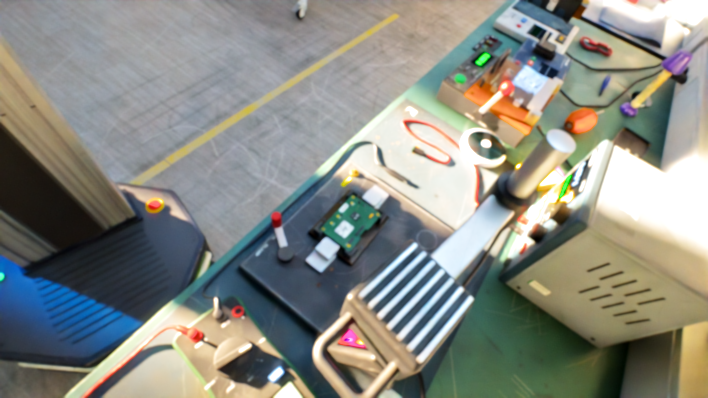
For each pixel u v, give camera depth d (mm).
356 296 207
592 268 408
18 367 965
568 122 747
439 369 448
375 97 1870
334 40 2093
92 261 917
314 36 2079
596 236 377
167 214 1028
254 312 444
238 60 1835
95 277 897
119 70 1643
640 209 404
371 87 1911
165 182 1361
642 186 427
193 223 1028
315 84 1840
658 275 363
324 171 592
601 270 403
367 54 2075
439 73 811
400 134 672
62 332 820
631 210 400
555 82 723
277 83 1791
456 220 582
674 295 367
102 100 1527
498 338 485
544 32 967
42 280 873
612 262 386
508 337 489
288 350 427
